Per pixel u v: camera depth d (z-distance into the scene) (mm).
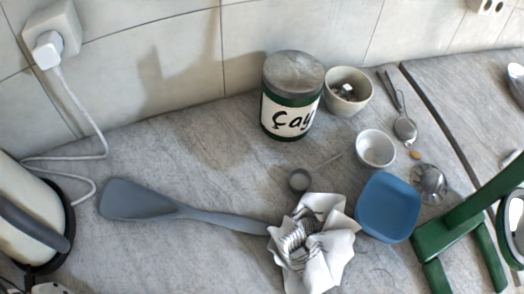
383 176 453
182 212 412
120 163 482
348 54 579
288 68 433
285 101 429
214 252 416
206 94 543
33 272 340
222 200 460
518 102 613
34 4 262
